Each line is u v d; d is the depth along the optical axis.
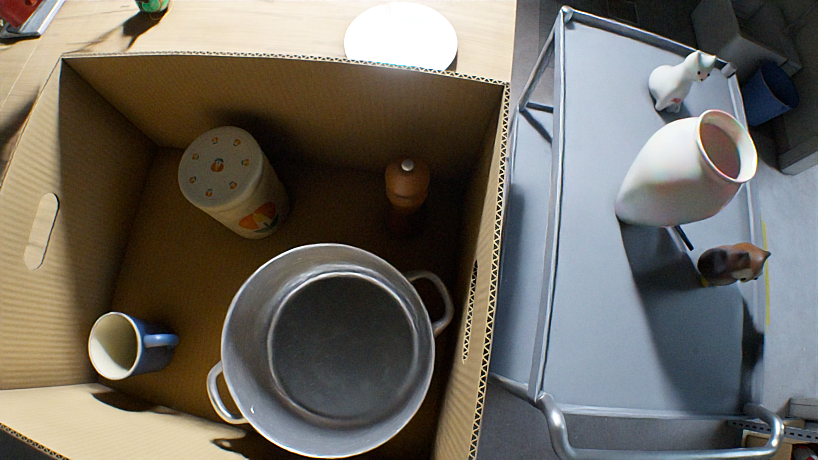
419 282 0.510
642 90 0.687
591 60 0.698
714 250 0.535
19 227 0.307
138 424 0.352
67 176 0.370
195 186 0.389
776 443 0.430
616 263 0.588
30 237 0.501
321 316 0.490
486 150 0.383
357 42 0.604
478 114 0.375
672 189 0.426
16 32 0.599
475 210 0.404
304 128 0.448
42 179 0.332
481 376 0.260
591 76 0.686
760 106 1.568
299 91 0.374
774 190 1.619
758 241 0.598
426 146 0.455
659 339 0.557
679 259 0.595
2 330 0.288
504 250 0.946
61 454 0.221
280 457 0.378
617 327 0.560
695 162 0.396
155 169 0.536
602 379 0.538
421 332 0.473
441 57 0.601
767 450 0.428
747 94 1.621
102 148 0.423
